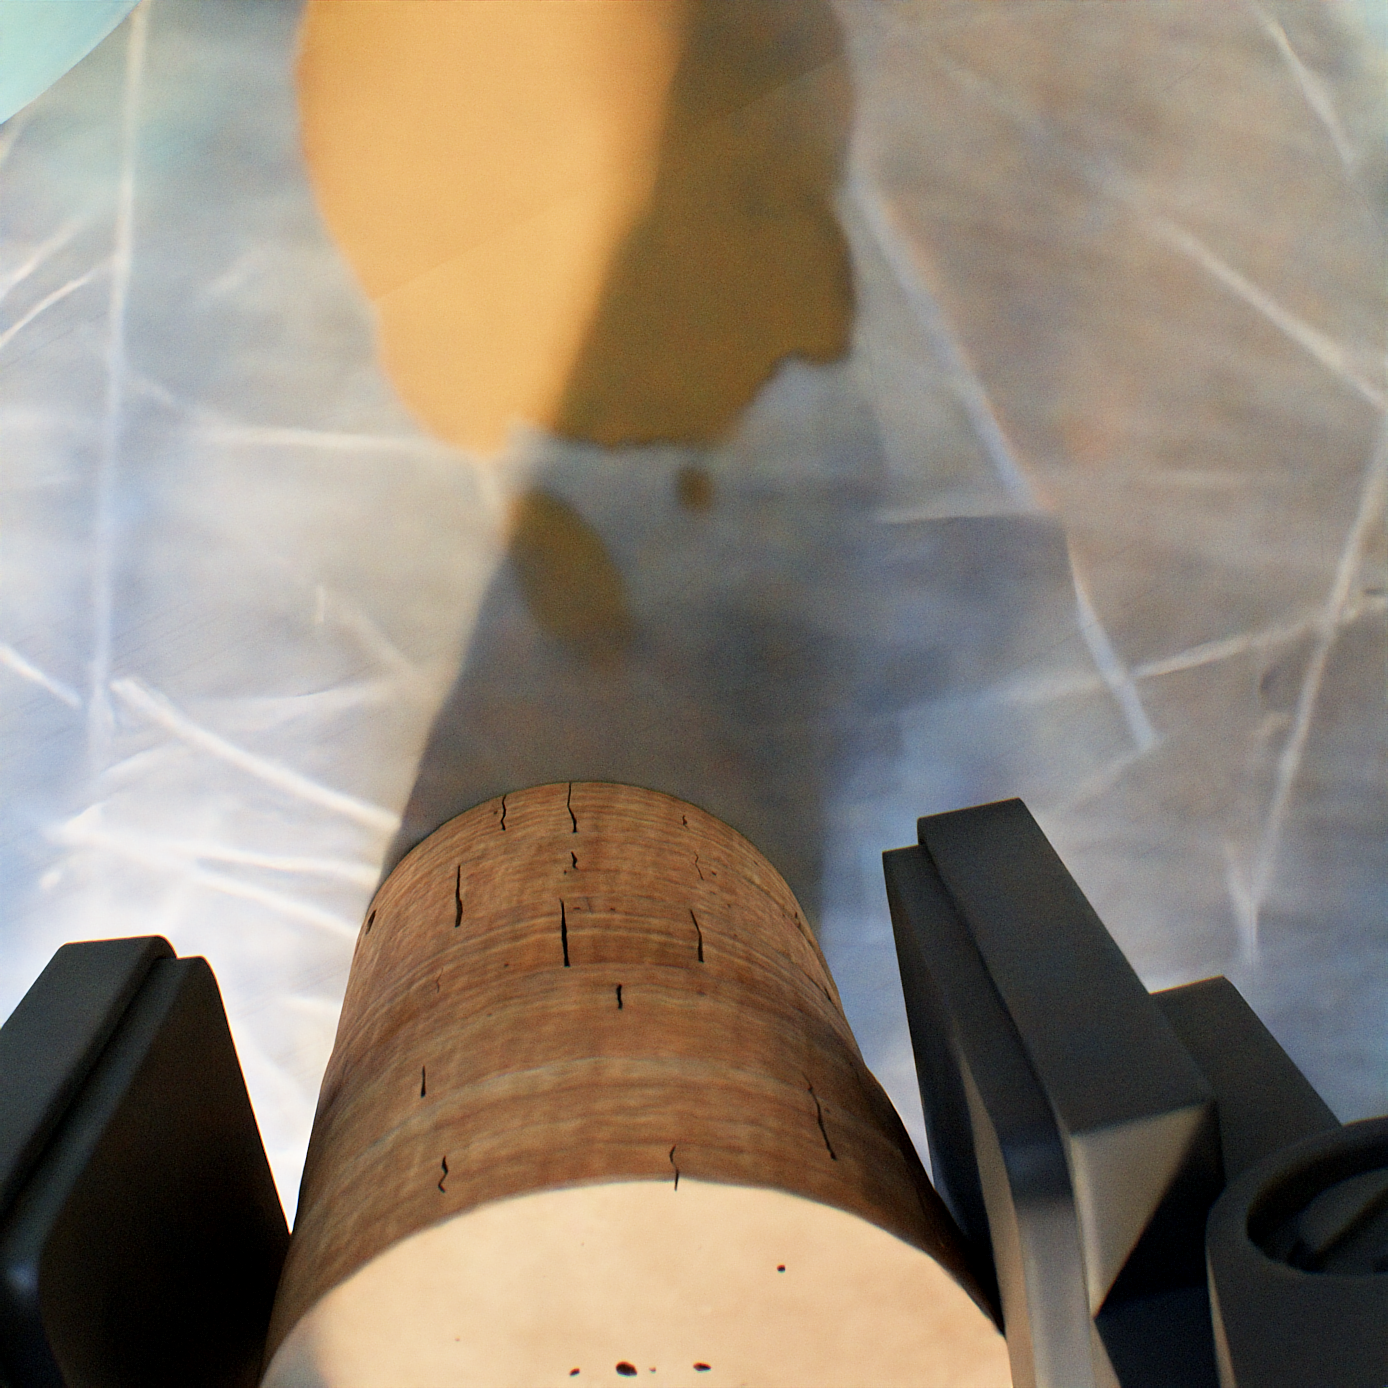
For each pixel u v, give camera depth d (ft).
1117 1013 0.230
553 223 0.446
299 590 0.441
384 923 0.396
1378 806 0.455
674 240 0.447
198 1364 0.253
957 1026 0.245
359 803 0.439
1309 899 0.453
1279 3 0.461
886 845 0.447
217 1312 0.270
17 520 0.437
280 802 0.438
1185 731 0.453
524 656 0.443
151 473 0.439
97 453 0.439
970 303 0.453
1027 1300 0.205
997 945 0.260
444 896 0.380
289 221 0.444
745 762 0.446
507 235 0.445
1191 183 0.458
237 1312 0.280
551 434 0.446
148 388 0.440
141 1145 0.261
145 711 0.437
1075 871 0.450
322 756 0.439
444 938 0.351
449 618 0.443
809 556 0.448
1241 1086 0.252
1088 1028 0.228
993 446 0.452
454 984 0.323
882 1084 0.444
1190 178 0.458
